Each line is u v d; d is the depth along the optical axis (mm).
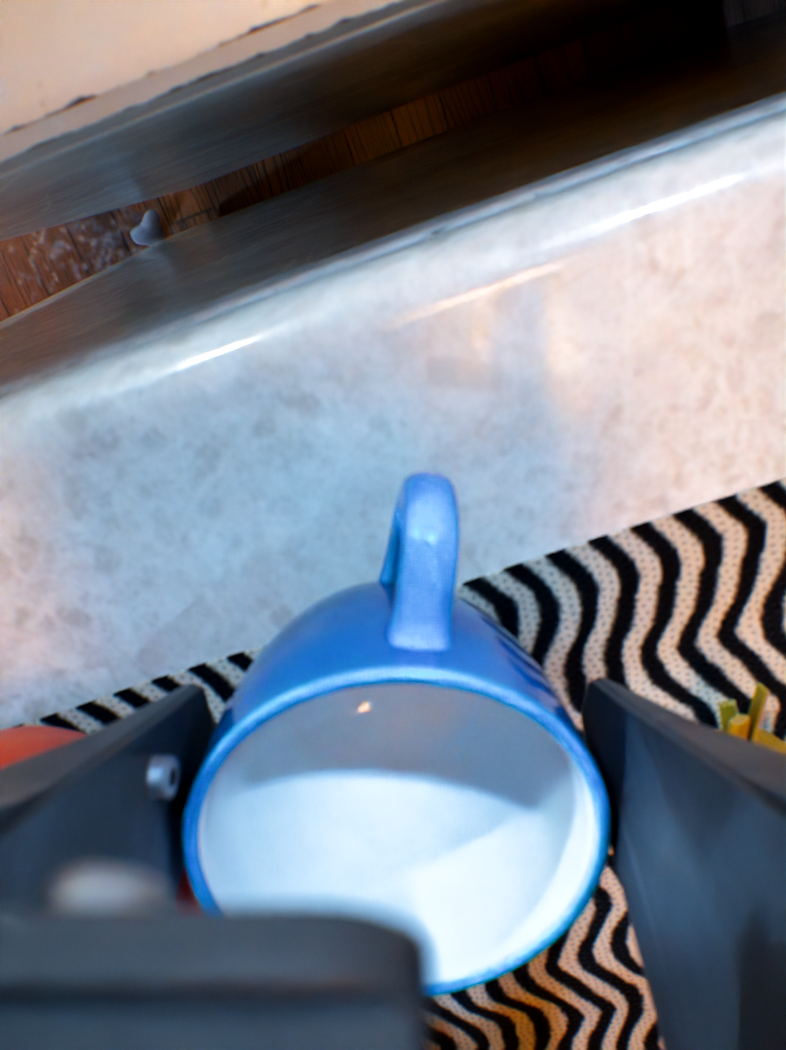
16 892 83
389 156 821
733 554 185
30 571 183
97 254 1027
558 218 160
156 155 289
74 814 96
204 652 192
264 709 125
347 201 386
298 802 174
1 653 191
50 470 174
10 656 191
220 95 187
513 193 192
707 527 182
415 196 279
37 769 99
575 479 178
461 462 175
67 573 183
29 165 182
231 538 181
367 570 185
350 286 166
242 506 178
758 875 88
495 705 179
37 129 151
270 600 187
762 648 194
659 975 120
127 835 114
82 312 334
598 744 147
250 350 167
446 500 131
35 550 181
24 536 180
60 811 93
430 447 174
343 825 177
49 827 90
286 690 126
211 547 182
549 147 273
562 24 451
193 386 168
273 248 288
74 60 144
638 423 173
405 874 170
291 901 158
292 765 177
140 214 1010
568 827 150
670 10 937
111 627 189
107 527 179
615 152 197
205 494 177
